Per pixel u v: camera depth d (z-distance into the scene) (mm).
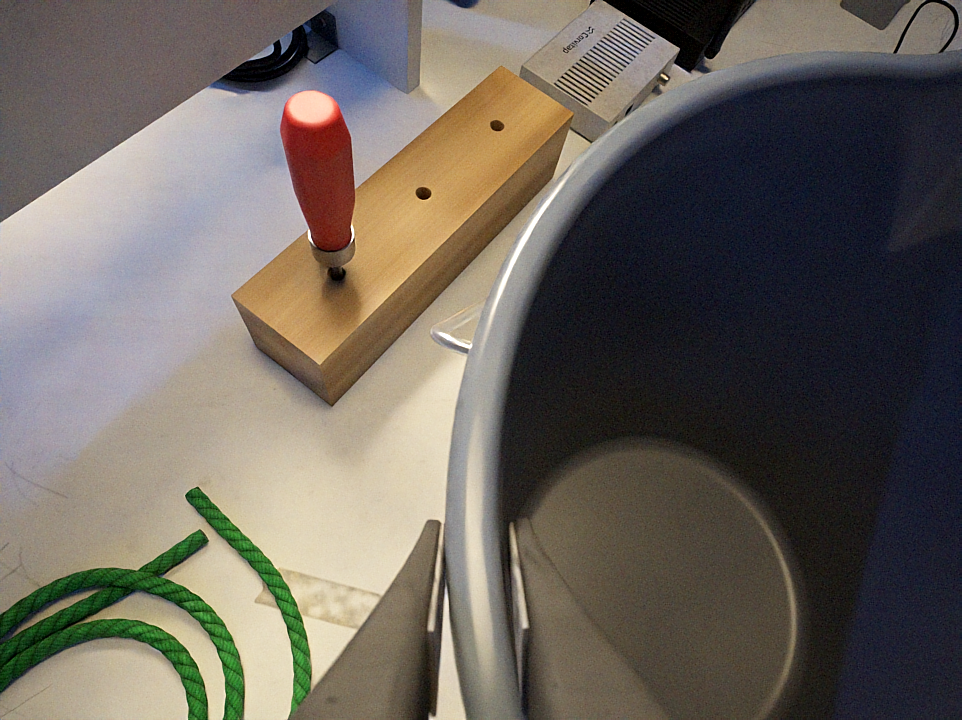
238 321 423
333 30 524
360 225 386
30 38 257
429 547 121
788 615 391
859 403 331
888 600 342
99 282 420
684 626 379
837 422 347
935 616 315
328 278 368
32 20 254
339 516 381
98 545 355
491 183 415
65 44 270
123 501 367
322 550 372
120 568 339
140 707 327
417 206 398
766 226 255
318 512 380
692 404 386
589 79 527
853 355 314
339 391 402
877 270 272
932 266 261
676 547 399
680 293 286
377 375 422
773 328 318
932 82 203
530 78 527
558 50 536
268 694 338
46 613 338
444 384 427
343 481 390
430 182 408
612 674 83
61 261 422
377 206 394
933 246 254
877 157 225
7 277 412
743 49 621
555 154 479
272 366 414
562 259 161
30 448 371
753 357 340
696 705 362
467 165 418
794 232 260
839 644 361
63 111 288
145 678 333
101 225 437
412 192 402
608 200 172
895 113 210
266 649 347
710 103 179
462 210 402
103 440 379
